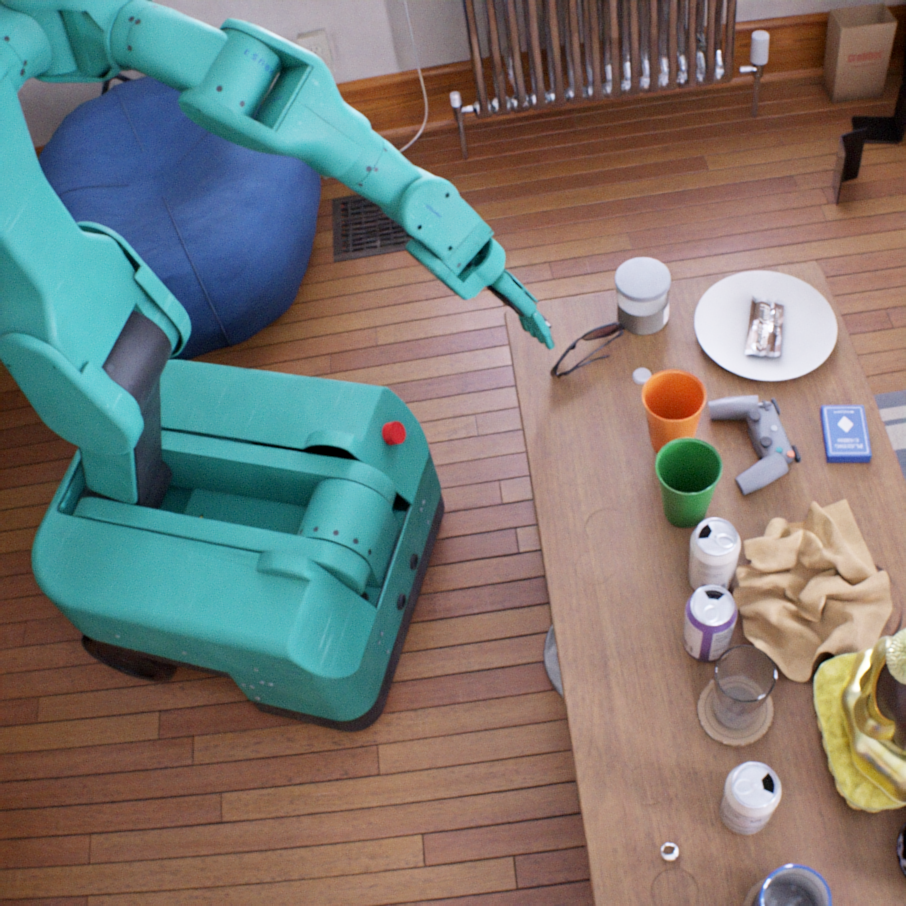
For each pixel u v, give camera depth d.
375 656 1.757
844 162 2.317
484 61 2.633
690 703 1.366
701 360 1.674
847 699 1.236
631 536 1.518
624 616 1.450
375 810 1.793
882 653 1.133
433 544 2.016
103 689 1.996
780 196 2.471
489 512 2.097
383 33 2.545
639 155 2.614
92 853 1.809
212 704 1.949
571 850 1.707
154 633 1.662
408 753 1.843
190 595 1.648
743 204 2.472
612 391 1.665
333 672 1.639
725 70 2.442
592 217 2.512
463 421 2.229
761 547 1.402
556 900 1.664
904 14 2.568
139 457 1.648
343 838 1.772
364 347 2.382
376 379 2.326
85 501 1.789
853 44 2.480
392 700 1.904
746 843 1.253
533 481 1.593
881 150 2.518
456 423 2.229
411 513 1.846
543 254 2.465
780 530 1.439
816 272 1.744
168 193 2.306
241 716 1.925
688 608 1.322
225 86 1.201
